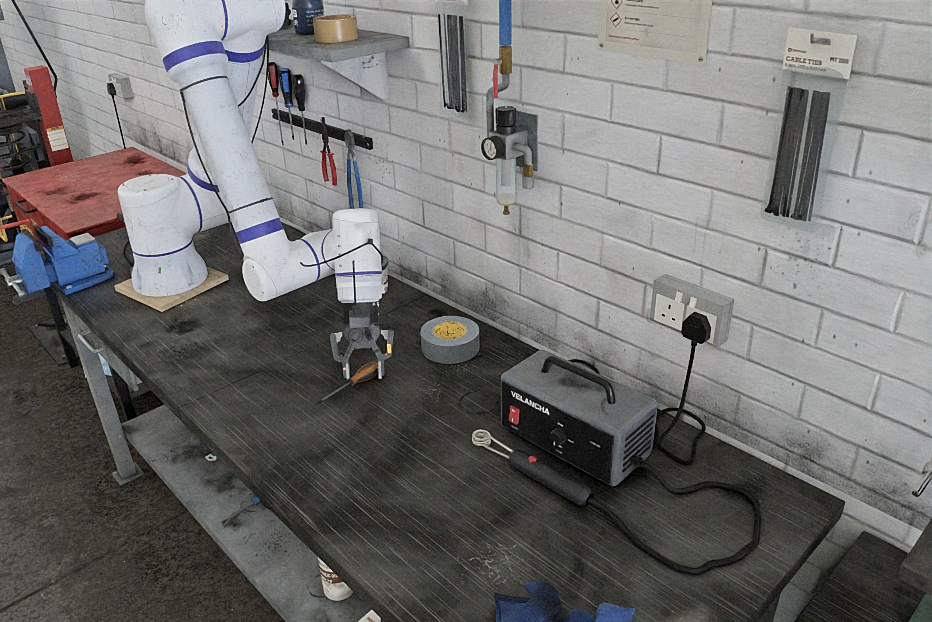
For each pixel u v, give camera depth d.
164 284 1.959
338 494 1.324
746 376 1.366
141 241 1.918
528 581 1.144
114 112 3.380
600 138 1.419
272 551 2.097
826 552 1.370
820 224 1.161
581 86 1.408
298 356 1.728
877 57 1.014
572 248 1.576
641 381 1.566
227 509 2.248
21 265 1.955
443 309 1.902
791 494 1.286
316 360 1.711
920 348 1.112
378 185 2.021
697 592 1.113
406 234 2.006
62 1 3.392
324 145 2.108
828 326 1.212
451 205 1.822
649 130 1.332
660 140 1.323
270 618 2.133
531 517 1.262
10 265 4.325
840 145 1.095
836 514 1.247
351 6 1.830
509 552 1.196
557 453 1.366
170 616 2.144
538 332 1.752
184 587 2.237
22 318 3.752
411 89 1.776
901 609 1.114
